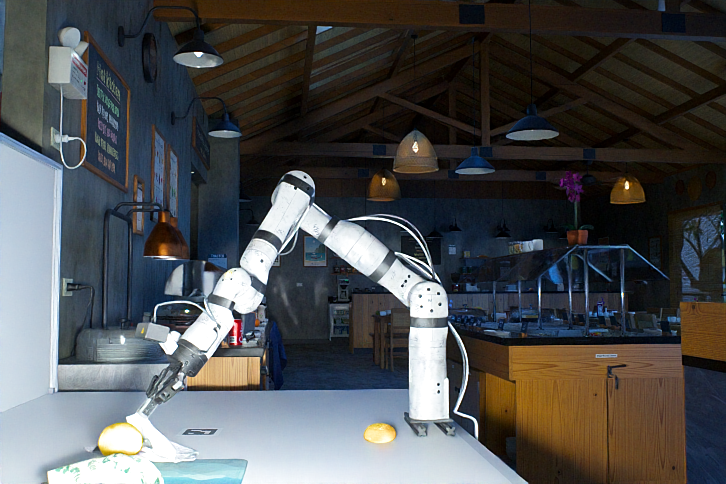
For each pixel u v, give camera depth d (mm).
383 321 10806
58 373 2730
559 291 13674
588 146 12900
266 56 7467
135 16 4481
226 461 1471
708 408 2665
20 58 2772
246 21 5192
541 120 4529
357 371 10476
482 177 12660
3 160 2085
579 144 12886
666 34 5456
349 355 13104
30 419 1959
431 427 1853
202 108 8246
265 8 5164
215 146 8851
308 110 11146
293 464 1457
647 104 10873
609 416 3966
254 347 3290
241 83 8015
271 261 1726
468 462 1471
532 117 4550
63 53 2824
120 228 4119
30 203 2299
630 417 3978
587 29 5395
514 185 16535
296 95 9931
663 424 3994
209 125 8861
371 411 2104
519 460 3901
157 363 2770
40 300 2391
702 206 11612
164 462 1460
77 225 3251
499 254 16395
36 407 2164
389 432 1666
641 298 13775
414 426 1784
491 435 4492
